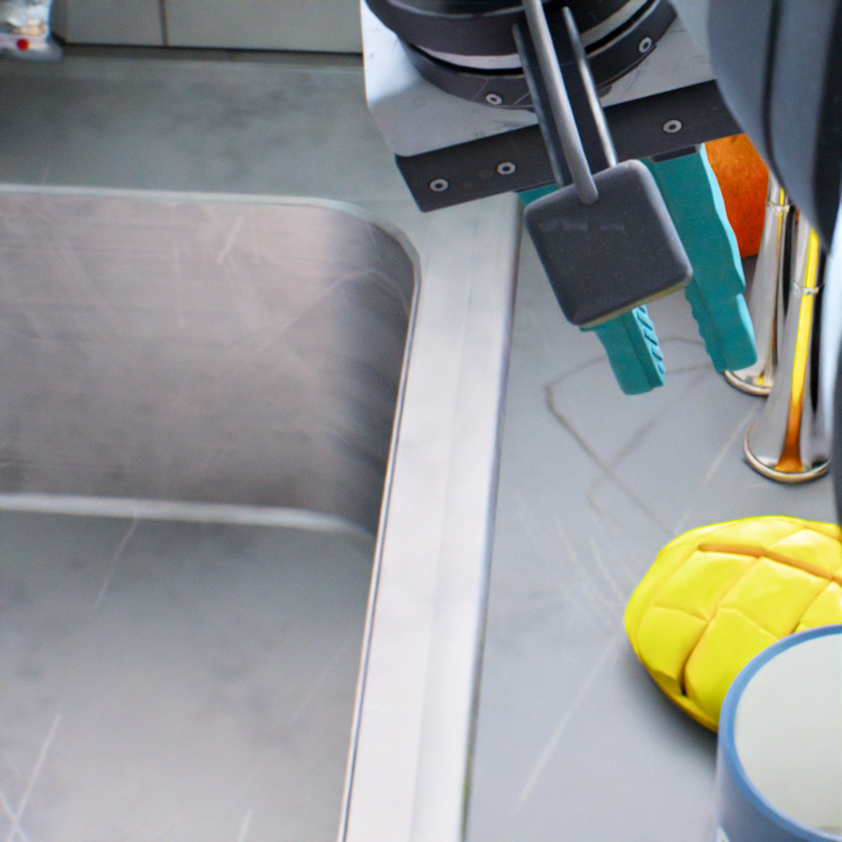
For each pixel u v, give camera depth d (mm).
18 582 933
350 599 944
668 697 700
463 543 742
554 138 405
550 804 661
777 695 606
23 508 969
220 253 901
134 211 889
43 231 893
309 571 955
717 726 677
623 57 437
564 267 388
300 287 912
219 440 956
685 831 657
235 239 898
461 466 772
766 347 812
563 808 660
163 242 897
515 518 759
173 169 899
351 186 898
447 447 781
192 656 910
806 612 681
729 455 792
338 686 904
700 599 689
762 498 776
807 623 678
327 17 965
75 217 889
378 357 918
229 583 945
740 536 709
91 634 914
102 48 970
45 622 916
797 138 179
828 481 785
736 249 544
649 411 808
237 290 912
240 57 972
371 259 896
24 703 879
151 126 922
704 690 675
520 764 673
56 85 941
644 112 466
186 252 901
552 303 853
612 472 781
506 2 413
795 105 178
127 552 954
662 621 691
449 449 780
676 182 502
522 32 413
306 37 971
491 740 680
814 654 604
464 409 796
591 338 838
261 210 890
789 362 763
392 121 453
